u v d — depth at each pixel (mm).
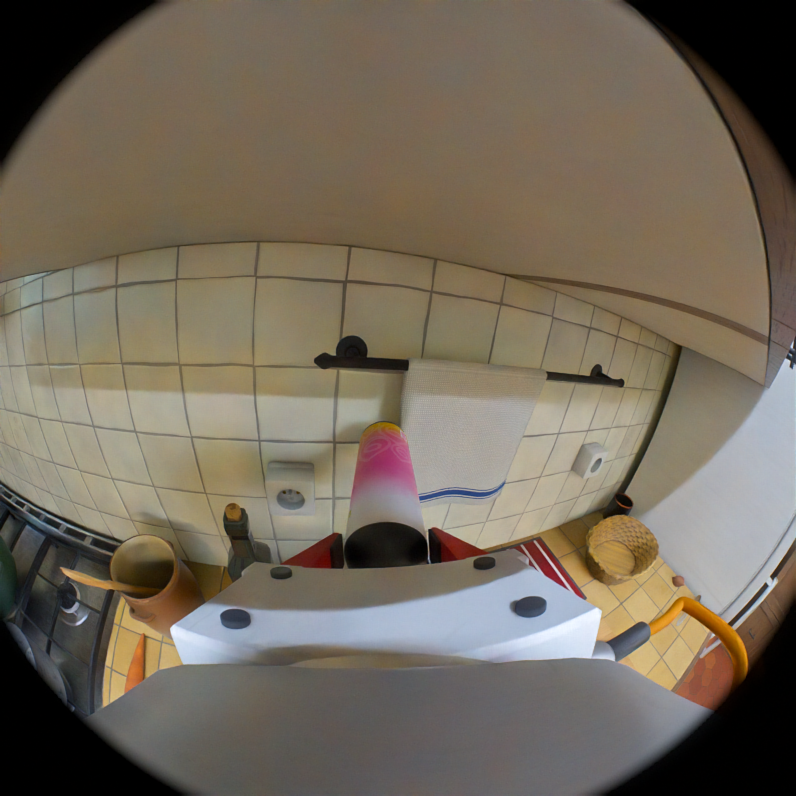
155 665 172
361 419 369
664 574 403
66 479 269
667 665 157
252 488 371
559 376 361
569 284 250
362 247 291
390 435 273
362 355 332
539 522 594
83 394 245
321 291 298
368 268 300
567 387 442
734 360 197
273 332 302
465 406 339
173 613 216
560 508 599
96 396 255
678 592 328
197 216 120
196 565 401
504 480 415
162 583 302
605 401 490
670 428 534
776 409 181
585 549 549
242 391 317
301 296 295
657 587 374
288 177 78
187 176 60
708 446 399
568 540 586
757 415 246
